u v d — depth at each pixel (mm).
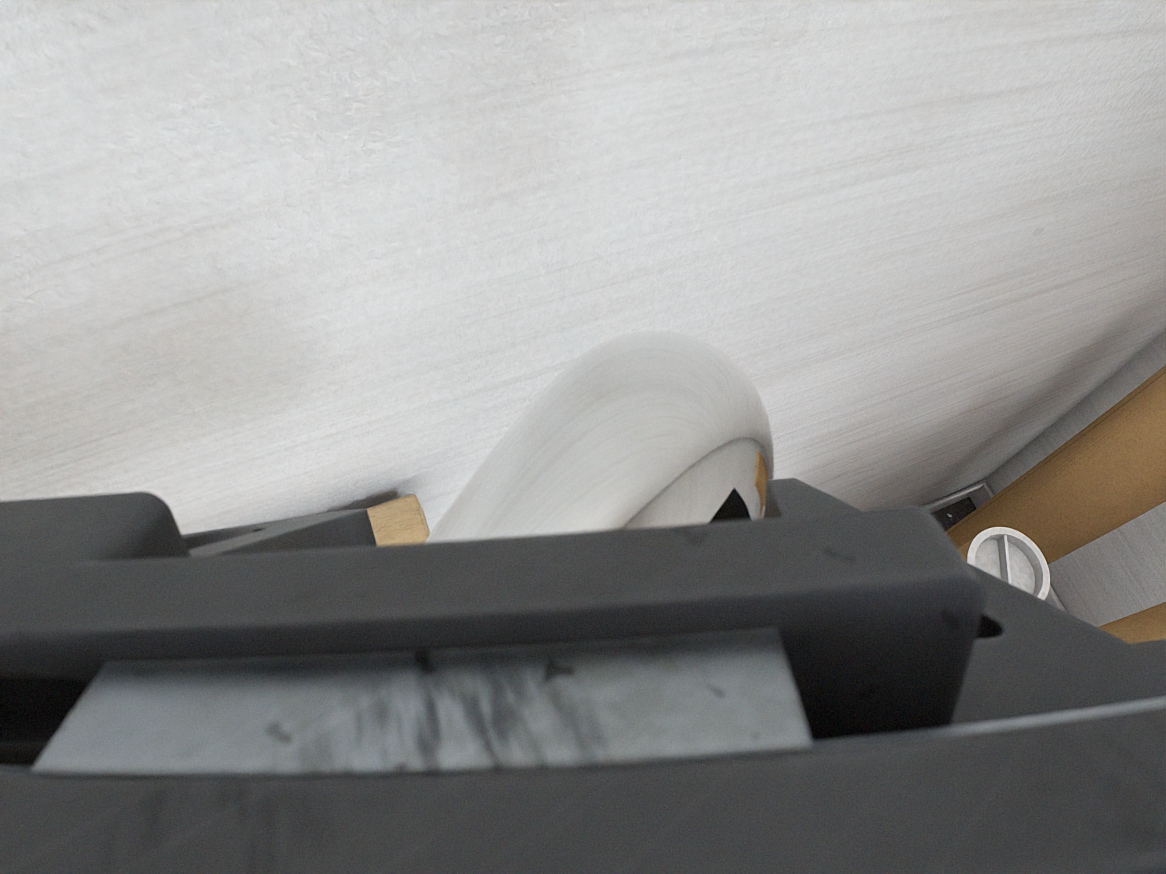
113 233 189
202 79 163
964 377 616
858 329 439
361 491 377
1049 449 1011
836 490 798
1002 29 250
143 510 52
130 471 284
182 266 209
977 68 265
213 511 337
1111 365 818
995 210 371
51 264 189
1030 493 744
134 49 150
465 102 199
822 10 215
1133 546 911
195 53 157
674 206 274
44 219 176
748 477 100
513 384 343
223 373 257
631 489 87
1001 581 73
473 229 244
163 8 146
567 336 324
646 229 280
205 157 182
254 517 357
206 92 167
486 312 287
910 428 692
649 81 217
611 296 310
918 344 502
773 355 425
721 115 240
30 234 178
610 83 212
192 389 258
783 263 339
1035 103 298
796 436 575
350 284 244
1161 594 885
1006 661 63
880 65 245
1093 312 602
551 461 90
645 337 117
